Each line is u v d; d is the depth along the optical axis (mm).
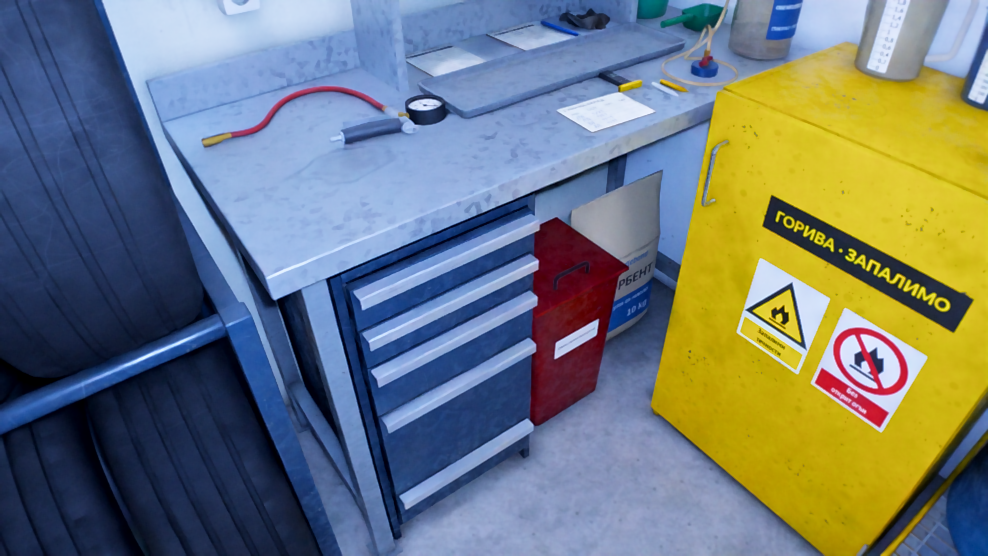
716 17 1472
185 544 908
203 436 937
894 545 1164
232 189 963
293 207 919
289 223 887
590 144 1048
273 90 1261
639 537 1448
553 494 1542
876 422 1109
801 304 1150
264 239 858
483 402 1334
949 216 871
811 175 1031
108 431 912
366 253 871
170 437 923
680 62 1329
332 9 1272
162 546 895
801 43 1415
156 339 805
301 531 1010
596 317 1558
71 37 496
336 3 1271
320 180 977
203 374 987
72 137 511
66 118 505
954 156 922
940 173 883
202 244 964
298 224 884
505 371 1323
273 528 977
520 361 1337
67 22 493
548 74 1279
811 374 1194
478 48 1415
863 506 1208
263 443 985
